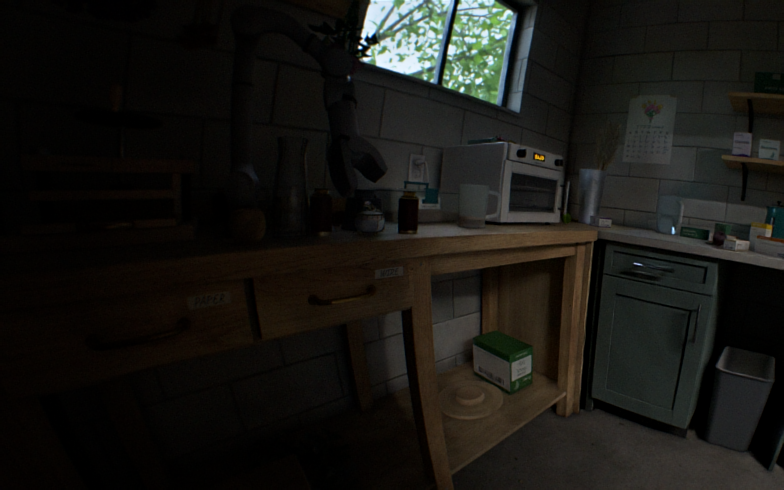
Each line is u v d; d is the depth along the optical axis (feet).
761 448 4.534
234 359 2.036
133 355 0.619
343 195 1.859
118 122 0.702
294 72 2.121
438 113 3.927
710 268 4.047
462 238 2.519
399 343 4.045
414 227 2.297
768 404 5.748
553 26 5.445
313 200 1.689
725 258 3.889
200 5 0.837
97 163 0.637
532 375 4.915
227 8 1.325
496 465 3.659
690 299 4.205
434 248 2.285
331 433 2.808
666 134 5.938
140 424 1.078
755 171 5.378
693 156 5.798
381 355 3.787
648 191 6.250
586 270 4.646
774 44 4.855
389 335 3.883
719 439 4.553
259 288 1.223
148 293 0.686
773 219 4.689
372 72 2.910
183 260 0.803
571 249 4.347
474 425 3.697
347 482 2.284
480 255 2.942
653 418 4.650
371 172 2.042
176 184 1.094
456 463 3.003
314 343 2.902
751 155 5.042
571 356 4.775
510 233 3.032
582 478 3.704
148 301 0.687
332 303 1.563
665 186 6.097
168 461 1.314
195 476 1.458
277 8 1.715
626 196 6.452
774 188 5.282
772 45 4.874
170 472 1.311
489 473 3.498
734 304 5.831
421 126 3.748
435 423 2.630
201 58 1.300
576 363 4.935
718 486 3.734
